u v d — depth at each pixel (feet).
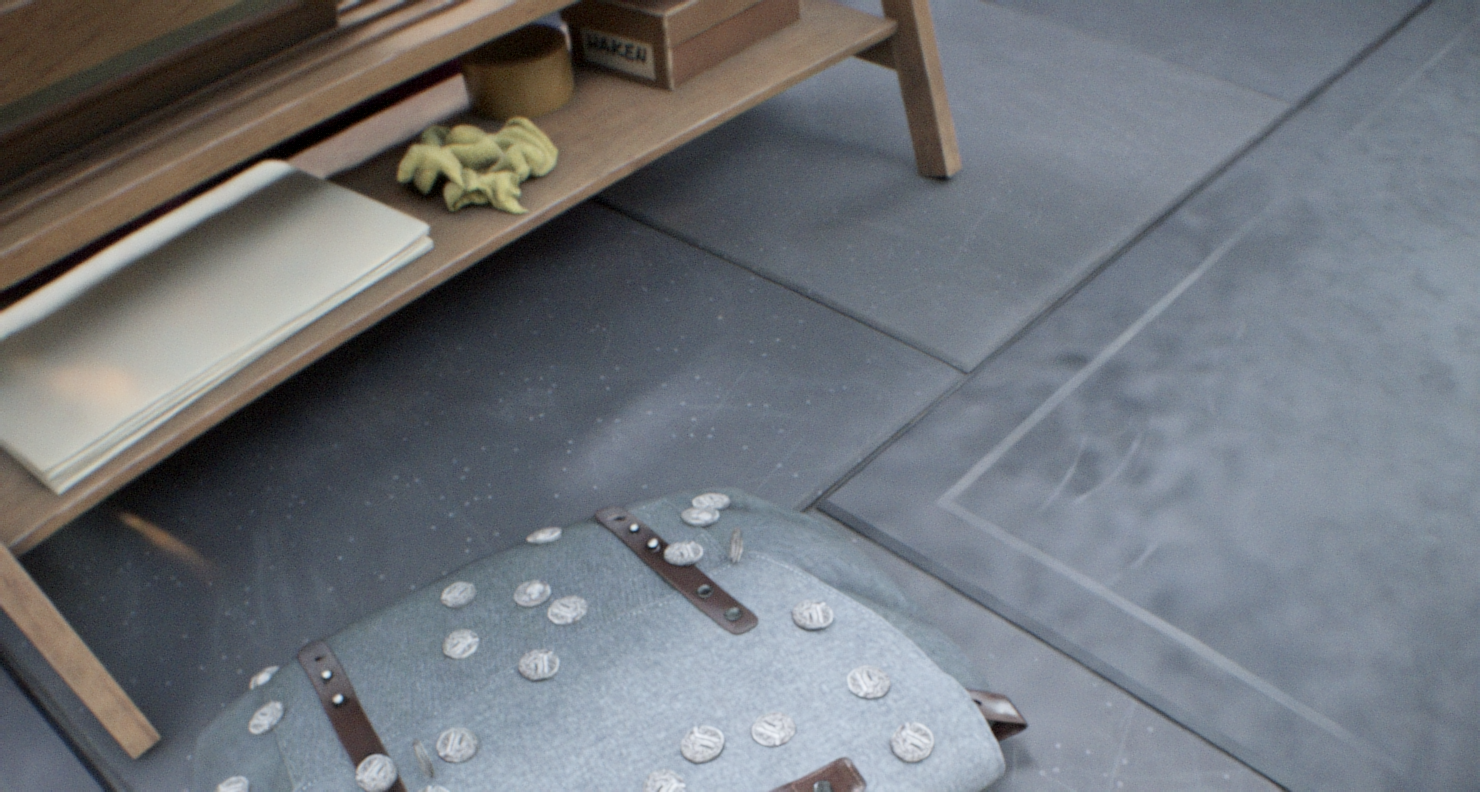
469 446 2.974
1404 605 2.584
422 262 2.620
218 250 2.611
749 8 3.146
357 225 2.632
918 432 2.948
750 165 3.771
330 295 2.486
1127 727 2.409
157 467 2.987
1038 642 2.579
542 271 3.436
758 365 3.127
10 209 1.925
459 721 2.228
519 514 2.819
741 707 2.228
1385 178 3.710
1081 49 4.291
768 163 3.776
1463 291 3.317
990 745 2.219
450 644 2.357
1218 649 2.520
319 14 2.275
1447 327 3.208
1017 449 2.904
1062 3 4.566
